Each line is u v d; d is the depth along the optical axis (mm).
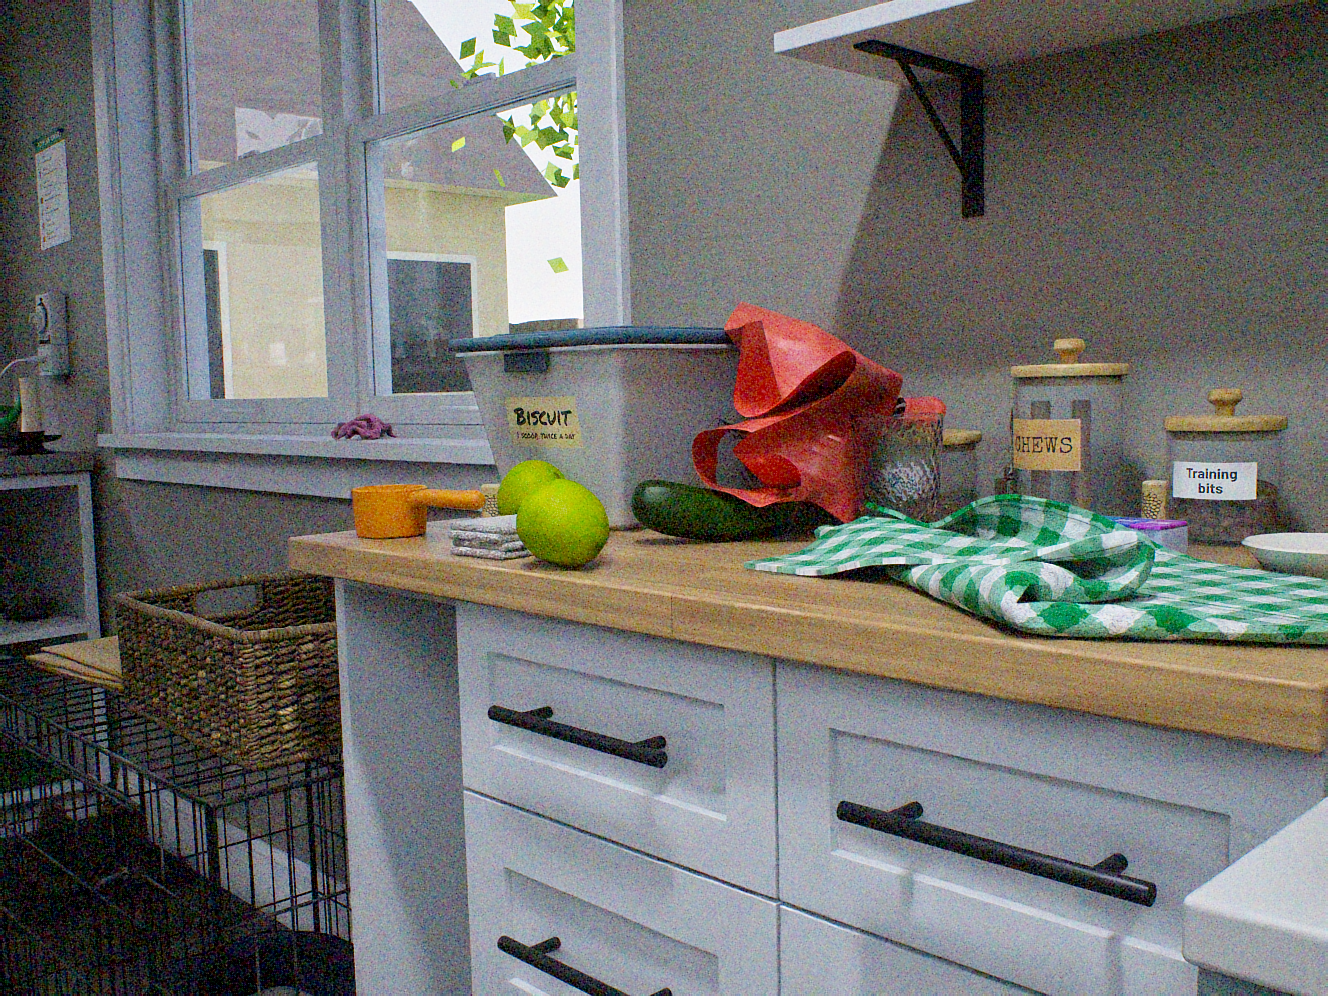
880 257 1363
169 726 1467
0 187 3410
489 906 1073
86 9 2893
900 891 760
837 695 783
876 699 762
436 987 1346
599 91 1639
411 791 1314
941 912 739
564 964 969
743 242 1502
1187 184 1119
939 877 748
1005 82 1240
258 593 1699
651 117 1596
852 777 790
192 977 2002
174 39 2854
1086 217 1190
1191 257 1122
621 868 945
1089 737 663
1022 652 660
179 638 1416
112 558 3022
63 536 3146
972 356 1291
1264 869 452
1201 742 620
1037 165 1222
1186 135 1116
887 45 1147
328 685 1354
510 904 1061
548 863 1009
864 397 1167
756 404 1177
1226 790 612
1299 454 1069
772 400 1197
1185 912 432
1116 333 1178
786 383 1239
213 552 2613
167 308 2887
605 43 1621
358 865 1273
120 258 2830
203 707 1381
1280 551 826
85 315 3030
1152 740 638
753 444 1124
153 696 1509
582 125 1670
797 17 1418
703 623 827
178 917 2524
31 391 2998
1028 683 658
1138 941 658
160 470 2742
